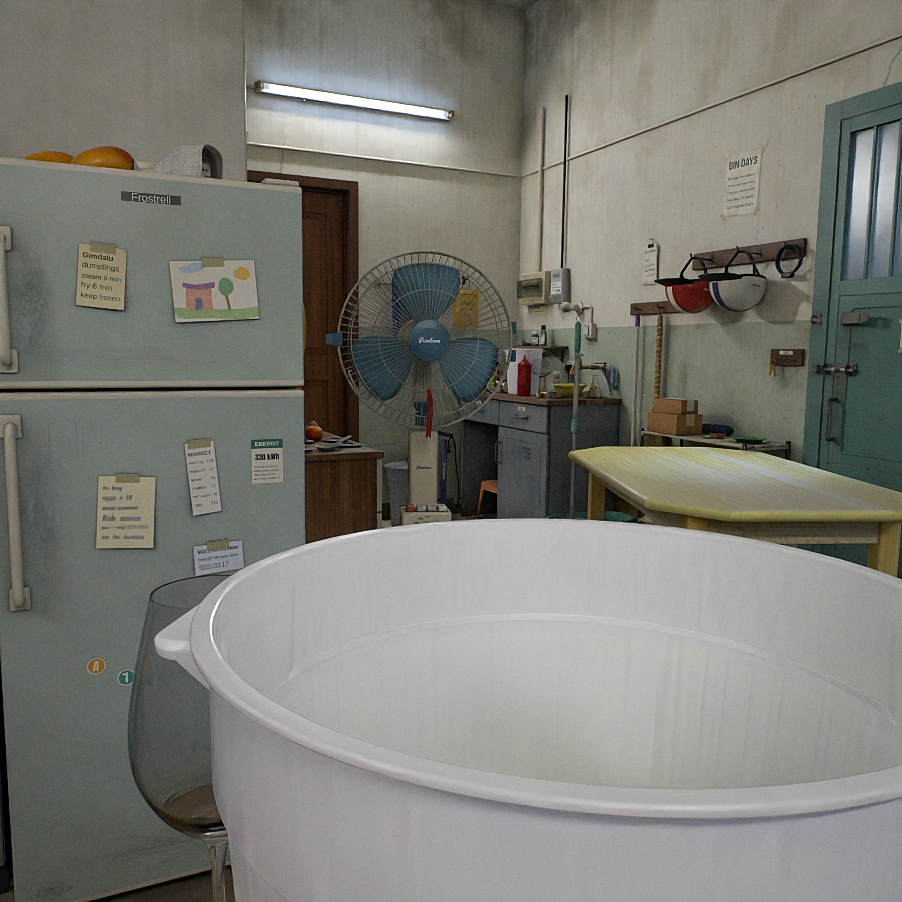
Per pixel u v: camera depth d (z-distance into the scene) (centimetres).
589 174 463.5
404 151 495.2
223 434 149.9
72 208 134.8
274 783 16.9
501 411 471.6
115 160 149.7
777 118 340.4
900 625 25.8
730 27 362.0
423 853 14.8
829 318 321.4
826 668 29.2
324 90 469.8
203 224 144.1
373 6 476.6
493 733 35.4
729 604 32.5
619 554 34.8
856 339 311.0
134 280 140.3
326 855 16.0
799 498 193.3
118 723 147.6
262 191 147.9
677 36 393.2
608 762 35.2
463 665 34.9
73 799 145.7
